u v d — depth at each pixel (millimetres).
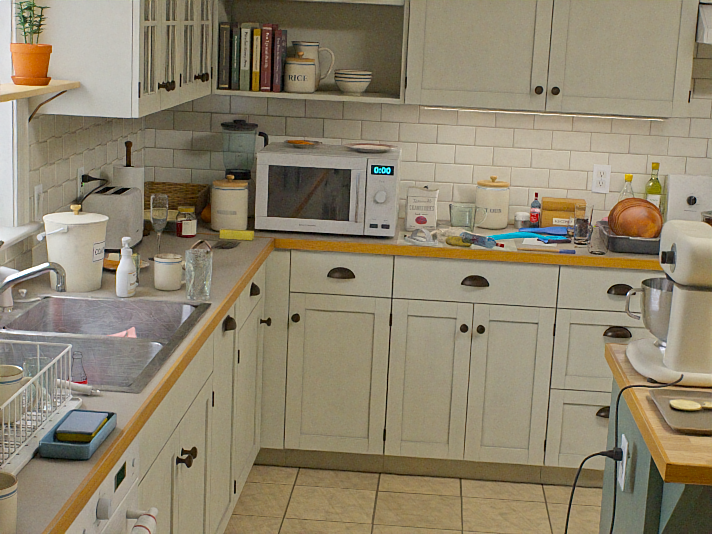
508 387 4593
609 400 4567
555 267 4482
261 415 4674
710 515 2655
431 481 4713
